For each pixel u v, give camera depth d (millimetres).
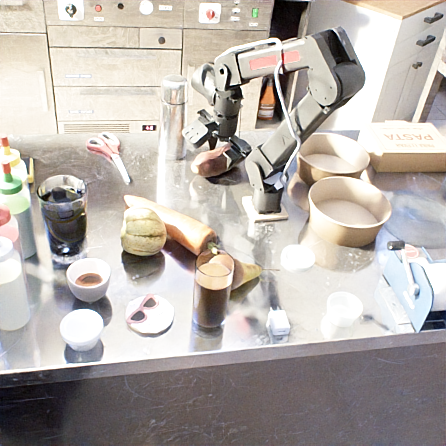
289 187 1287
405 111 3404
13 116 2593
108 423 988
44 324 911
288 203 1238
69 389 901
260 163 1116
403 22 2715
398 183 1345
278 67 972
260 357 934
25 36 2367
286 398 1049
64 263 1024
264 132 1475
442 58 1519
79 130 2705
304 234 1158
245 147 1193
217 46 2560
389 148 1353
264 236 1140
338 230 1110
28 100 2556
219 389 985
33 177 1221
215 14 2457
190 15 2440
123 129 2748
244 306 984
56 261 1026
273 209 1177
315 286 1041
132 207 1036
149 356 882
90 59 2449
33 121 2629
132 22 2412
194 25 2472
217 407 1023
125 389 930
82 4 2323
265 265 1073
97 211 1151
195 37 2512
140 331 915
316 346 944
